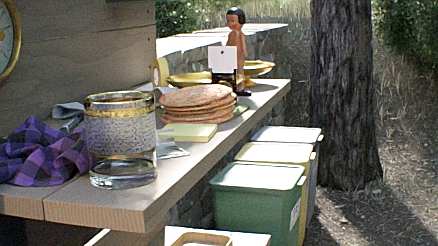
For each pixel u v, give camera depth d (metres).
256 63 1.351
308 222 2.722
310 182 2.656
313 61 3.377
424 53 4.249
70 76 1.033
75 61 1.048
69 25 1.018
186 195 2.270
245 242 1.421
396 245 2.474
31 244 0.621
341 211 2.931
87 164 0.620
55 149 0.653
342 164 3.266
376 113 4.333
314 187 2.818
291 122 4.435
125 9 1.250
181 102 0.860
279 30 4.168
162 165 0.666
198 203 2.391
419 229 2.630
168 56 2.020
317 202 3.094
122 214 0.527
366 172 3.366
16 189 0.581
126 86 1.276
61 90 1.004
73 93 1.047
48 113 0.964
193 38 2.877
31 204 0.556
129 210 0.524
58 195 0.563
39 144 0.676
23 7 0.869
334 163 3.279
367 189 3.276
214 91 0.887
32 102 0.913
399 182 3.369
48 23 0.947
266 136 2.746
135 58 1.318
